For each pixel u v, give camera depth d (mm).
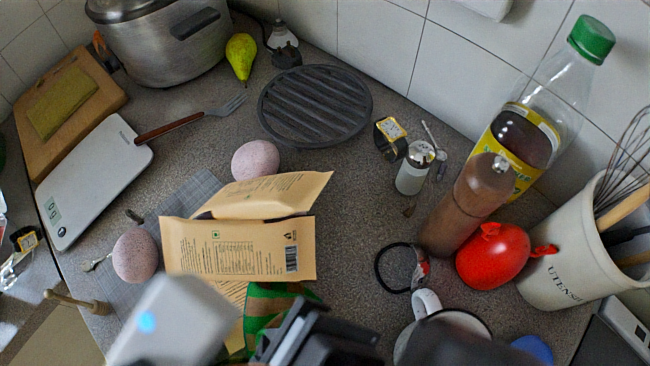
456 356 90
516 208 392
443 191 407
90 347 539
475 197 235
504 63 314
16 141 493
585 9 198
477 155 238
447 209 285
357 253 372
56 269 362
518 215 387
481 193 228
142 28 384
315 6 471
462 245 350
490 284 309
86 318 331
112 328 327
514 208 392
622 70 205
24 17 444
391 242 377
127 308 338
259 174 370
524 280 321
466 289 345
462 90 391
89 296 346
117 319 333
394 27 396
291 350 171
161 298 81
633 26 168
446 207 287
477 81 362
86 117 472
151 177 431
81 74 522
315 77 489
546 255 279
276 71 525
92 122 469
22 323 318
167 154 449
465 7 299
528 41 271
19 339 319
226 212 322
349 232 385
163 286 82
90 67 547
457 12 311
